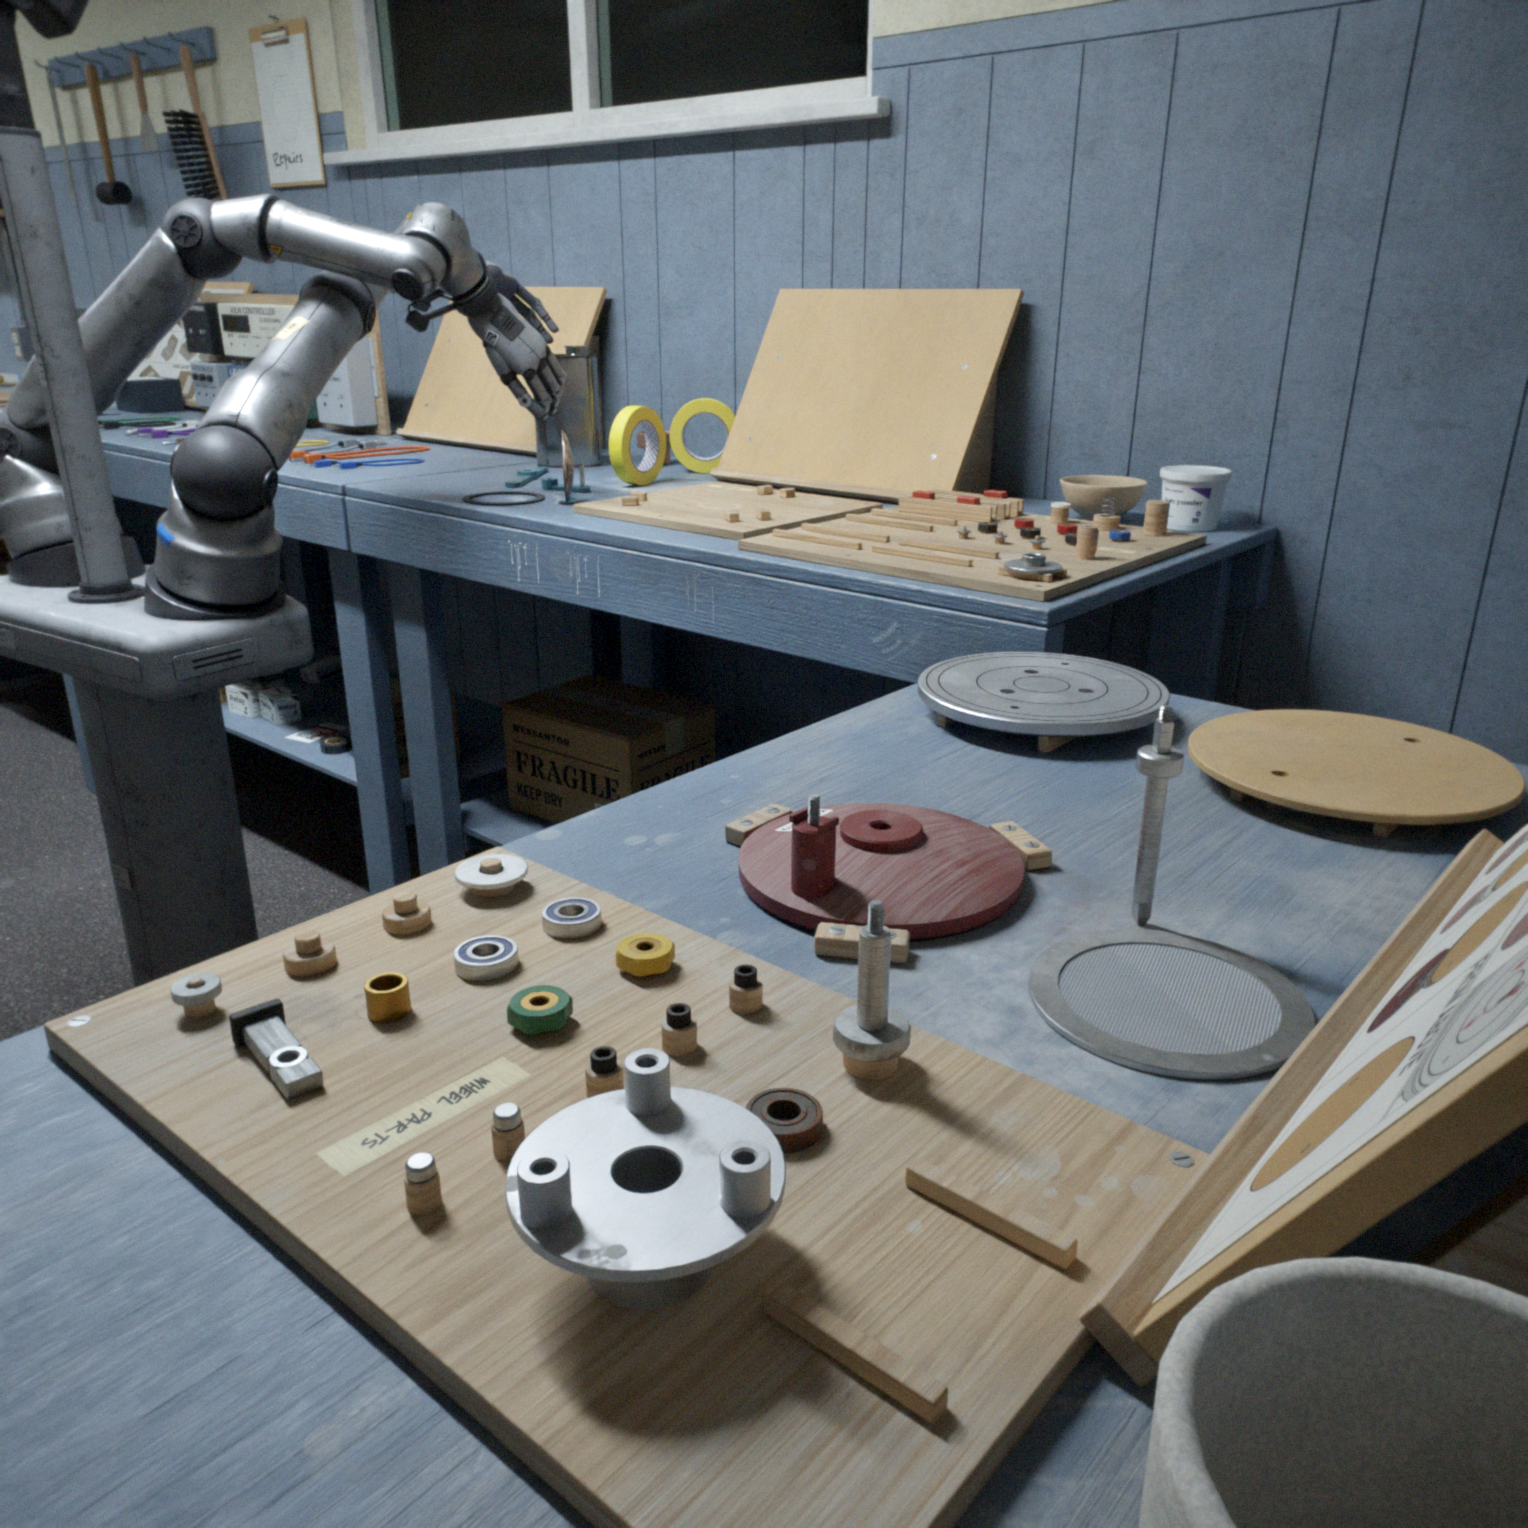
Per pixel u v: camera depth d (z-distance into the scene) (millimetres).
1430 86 1449
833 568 1421
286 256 1644
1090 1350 376
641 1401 343
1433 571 1576
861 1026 480
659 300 2285
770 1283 383
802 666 2294
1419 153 1472
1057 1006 546
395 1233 403
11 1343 379
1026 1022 541
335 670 2933
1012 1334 365
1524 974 330
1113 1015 542
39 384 1660
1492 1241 325
